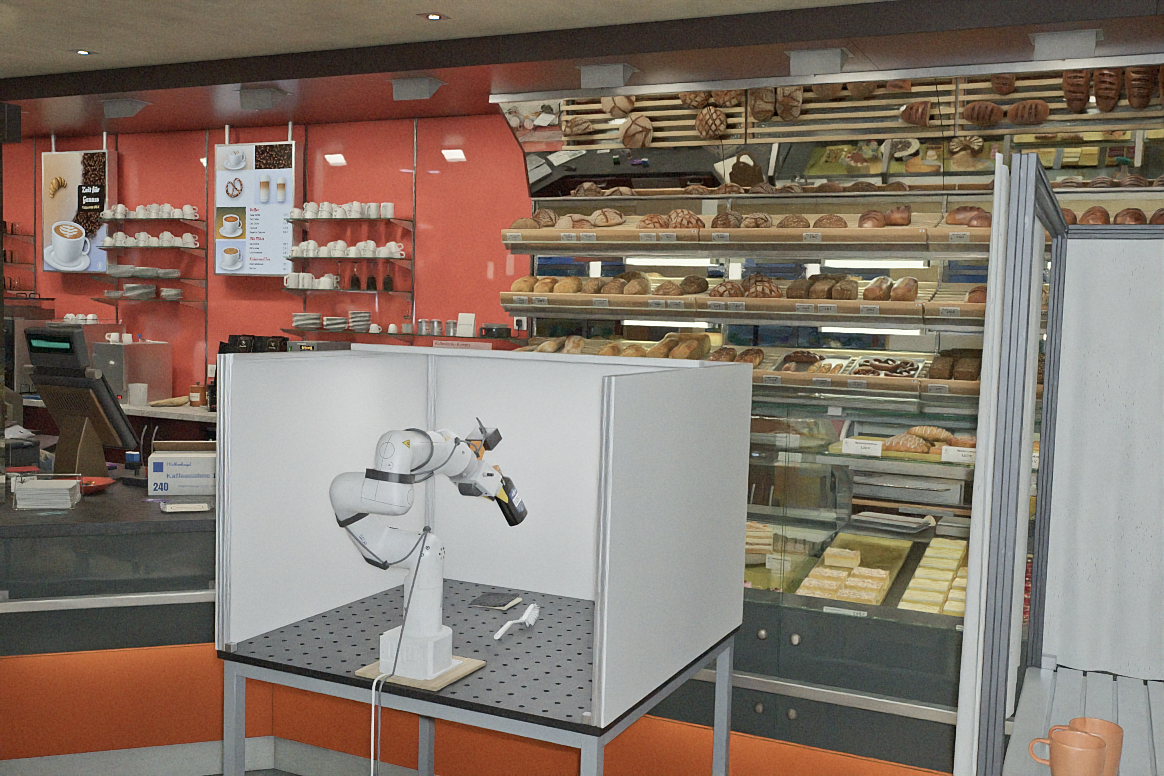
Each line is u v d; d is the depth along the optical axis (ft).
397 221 23.067
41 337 13.911
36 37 18.947
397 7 16.336
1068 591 8.286
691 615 8.218
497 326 22.083
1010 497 4.767
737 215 19.422
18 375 26.342
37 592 11.702
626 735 11.062
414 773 12.251
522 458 10.151
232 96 21.498
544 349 20.690
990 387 4.798
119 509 12.581
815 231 18.340
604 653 6.878
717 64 17.475
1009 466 4.783
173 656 12.574
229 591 8.205
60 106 23.239
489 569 10.362
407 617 7.775
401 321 23.796
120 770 12.551
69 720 12.276
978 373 17.836
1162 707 7.477
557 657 8.282
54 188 27.350
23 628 11.686
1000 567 4.820
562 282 20.626
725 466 8.714
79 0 16.475
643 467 7.234
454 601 9.761
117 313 27.282
